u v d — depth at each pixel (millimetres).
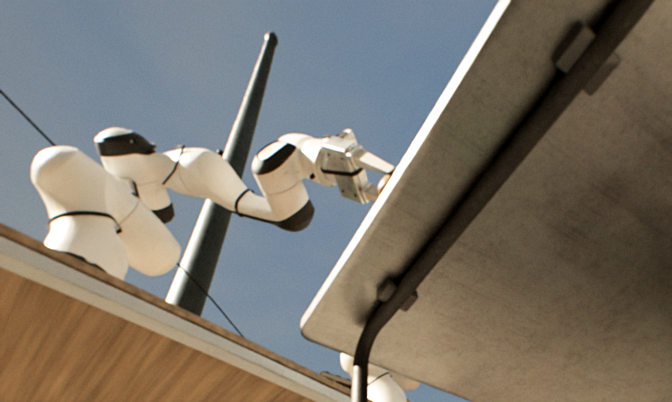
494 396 795
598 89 442
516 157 455
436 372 737
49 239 752
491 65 420
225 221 3178
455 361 718
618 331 688
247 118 4263
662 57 429
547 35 409
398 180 492
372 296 607
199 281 2658
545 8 396
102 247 766
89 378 707
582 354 723
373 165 865
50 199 795
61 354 666
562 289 619
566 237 558
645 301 646
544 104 430
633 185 515
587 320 667
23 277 568
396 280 590
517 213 529
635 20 387
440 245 525
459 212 502
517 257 575
